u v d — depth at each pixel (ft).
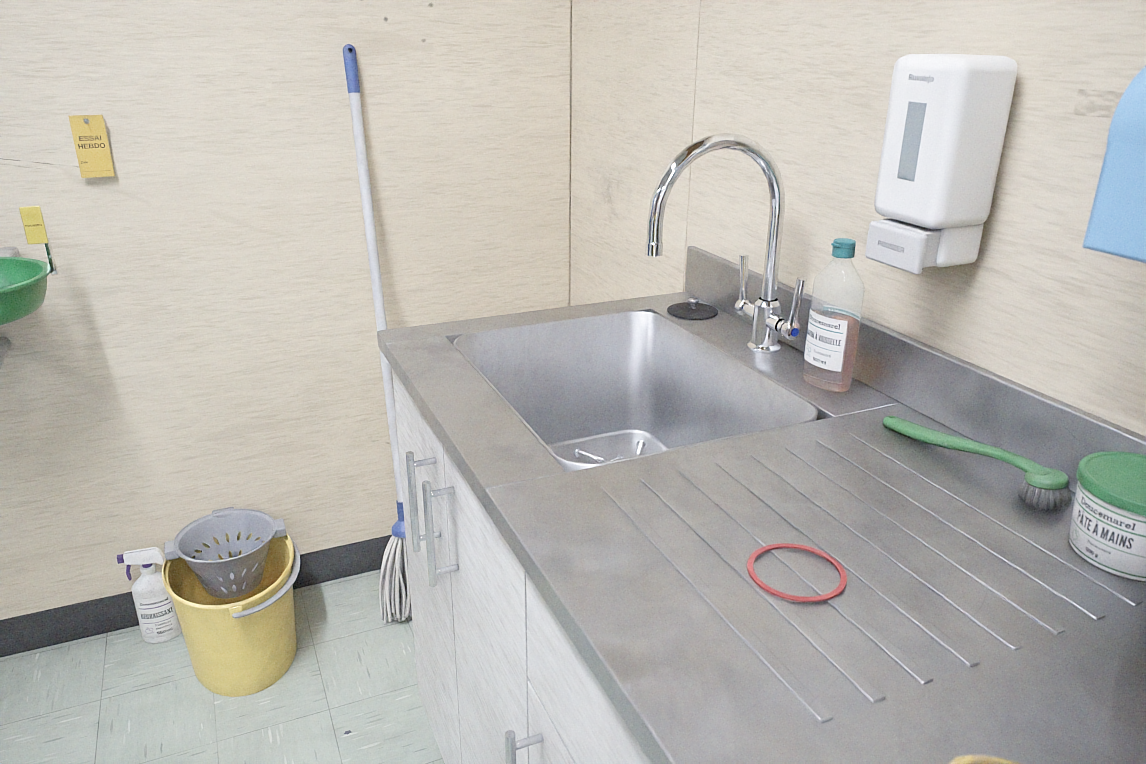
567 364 5.002
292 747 5.765
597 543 2.797
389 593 6.922
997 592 2.555
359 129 6.096
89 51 5.419
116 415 6.281
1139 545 2.572
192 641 6.059
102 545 6.584
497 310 7.220
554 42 6.596
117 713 6.039
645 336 5.106
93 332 6.017
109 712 6.048
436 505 4.276
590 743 2.672
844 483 3.158
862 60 3.874
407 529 5.168
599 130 6.431
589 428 5.205
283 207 6.229
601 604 2.503
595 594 2.547
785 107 4.416
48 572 6.492
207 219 6.052
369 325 6.813
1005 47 3.201
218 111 5.835
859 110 3.939
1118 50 2.822
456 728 4.689
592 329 4.997
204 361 6.396
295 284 6.463
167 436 6.485
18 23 5.223
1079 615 2.469
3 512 6.206
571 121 6.869
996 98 3.096
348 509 7.328
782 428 3.606
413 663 6.530
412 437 4.583
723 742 2.023
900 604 2.498
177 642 6.735
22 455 6.119
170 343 6.252
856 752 1.998
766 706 2.131
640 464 3.303
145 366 6.239
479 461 3.318
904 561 2.699
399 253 6.701
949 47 3.431
